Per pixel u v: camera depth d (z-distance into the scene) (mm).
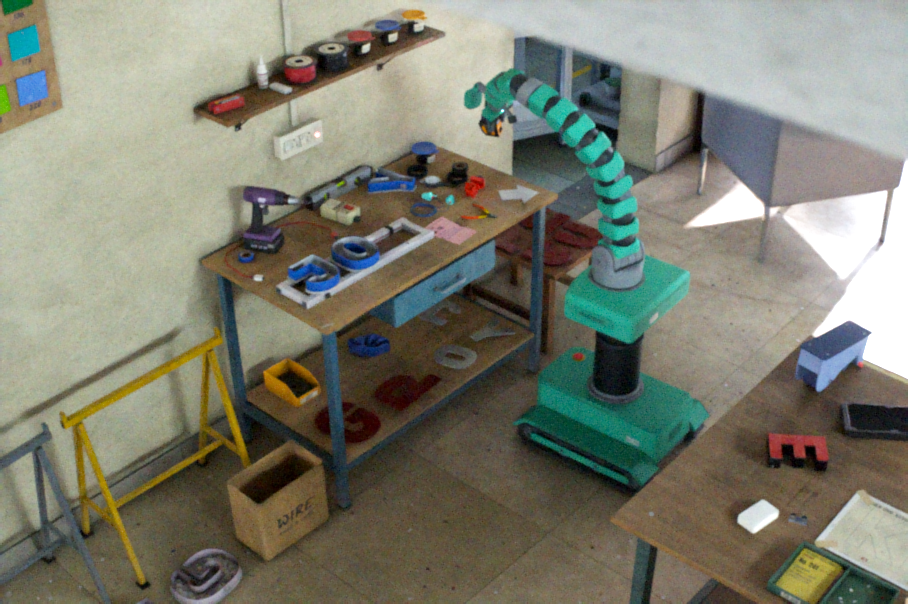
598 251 3849
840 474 2961
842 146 5020
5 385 3468
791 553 2738
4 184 3208
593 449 4062
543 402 4253
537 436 4230
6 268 3319
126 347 3791
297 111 3973
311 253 3897
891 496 2888
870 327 4866
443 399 4221
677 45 329
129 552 3653
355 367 4354
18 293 3385
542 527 3939
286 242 3956
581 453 4225
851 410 3137
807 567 2688
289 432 4071
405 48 3999
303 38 3862
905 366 4640
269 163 3968
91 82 3303
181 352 3989
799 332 4842
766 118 4975
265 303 4214
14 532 3702
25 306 3421
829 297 5054
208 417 4210
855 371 3317
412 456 4240
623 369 4035
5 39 3020
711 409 4439
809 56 302
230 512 4001
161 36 3427
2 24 2995
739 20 312
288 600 3673
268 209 3853
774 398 3222
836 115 304
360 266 3752
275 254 3894
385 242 3950
